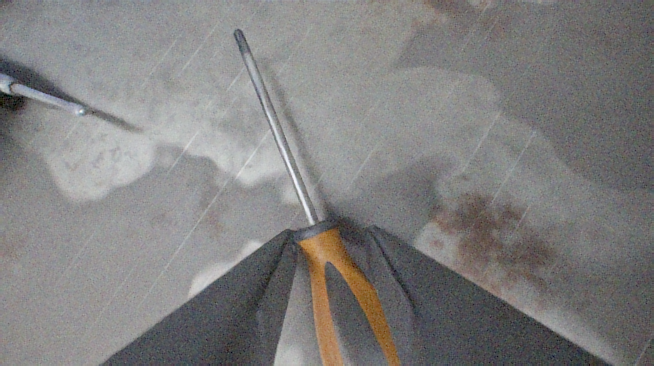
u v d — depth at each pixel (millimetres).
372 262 84
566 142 108
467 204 107
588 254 102
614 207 103
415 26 119
